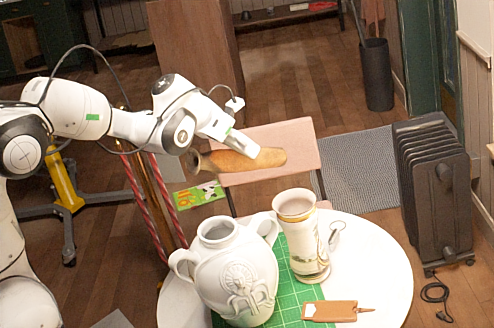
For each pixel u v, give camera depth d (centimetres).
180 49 326.5
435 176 206.5
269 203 280.3
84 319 194.4
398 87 383.7
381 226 256.2
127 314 197.7
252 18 542.7
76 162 324.2
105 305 202.2
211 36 329.9
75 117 86.8
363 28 500.5
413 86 356.5
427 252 216.8
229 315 106.7
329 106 387.8
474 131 239.4
